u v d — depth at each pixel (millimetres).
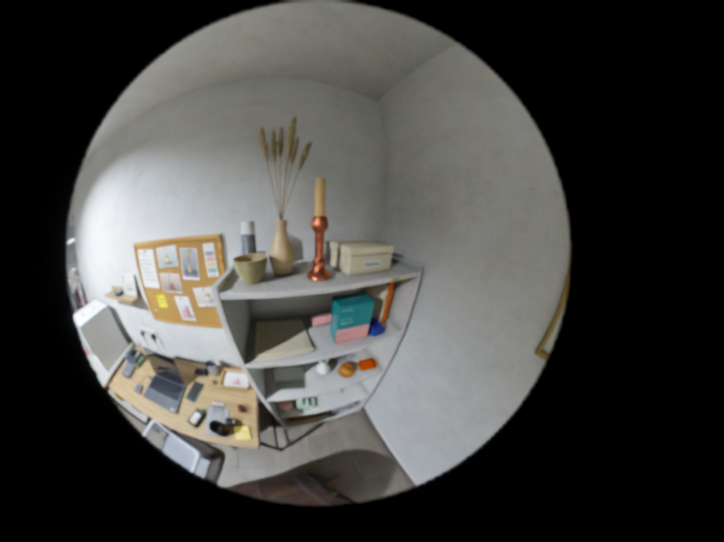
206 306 546
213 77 228
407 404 410
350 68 314
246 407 396
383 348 637
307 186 580
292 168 545
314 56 245
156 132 251
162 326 477
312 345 472
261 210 551
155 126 230
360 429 579
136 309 390
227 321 316
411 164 496
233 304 389
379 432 484
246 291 319
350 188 632
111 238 252
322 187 369
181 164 384
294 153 432
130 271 358
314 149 548
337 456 331
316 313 701
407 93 334
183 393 304
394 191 640
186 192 430
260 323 560
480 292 255
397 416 429
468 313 287
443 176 360
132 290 354
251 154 482
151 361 304
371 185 658
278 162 523
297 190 573
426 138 371
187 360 559
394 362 610
